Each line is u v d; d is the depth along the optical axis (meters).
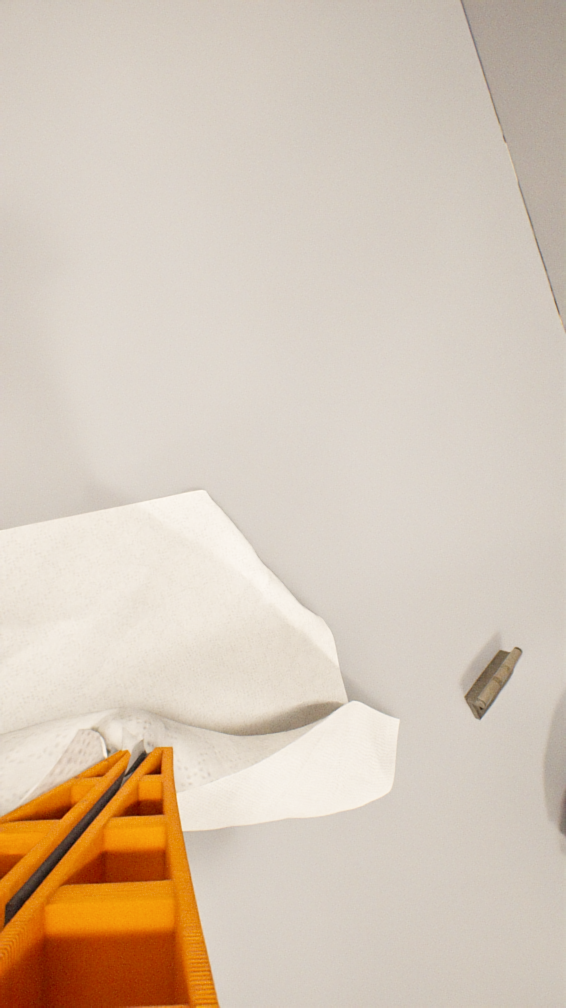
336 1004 0.257
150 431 0.247
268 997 0.238
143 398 0.248
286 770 0.209
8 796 0.080
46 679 0.206
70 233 0.240
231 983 0.230
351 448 0.319
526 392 0.443
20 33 0.241
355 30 0.384
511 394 0.430
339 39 0.372
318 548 0.293
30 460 0.216
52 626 0.210
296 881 0.255
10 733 0.100
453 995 0.300
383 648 0.309
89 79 0.257
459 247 0.419
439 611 0.341
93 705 0.214
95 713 0.098
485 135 0.470
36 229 0.231
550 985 0.348
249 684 0.255
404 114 0.403
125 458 0.238
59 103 0.246
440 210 0.411
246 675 0.255
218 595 0.249
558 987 0.352
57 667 0.209
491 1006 0.315
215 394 0.270
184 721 0.234
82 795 0.068
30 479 0.215
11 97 0.234
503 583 0.385
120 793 0.064
